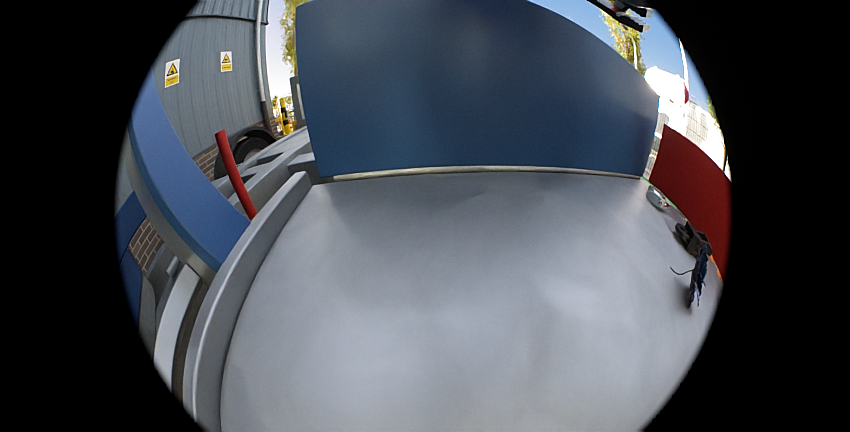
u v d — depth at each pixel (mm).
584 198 165
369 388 55
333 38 115
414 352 70
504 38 124
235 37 737
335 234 134
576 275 93
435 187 184
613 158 208
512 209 152
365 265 111
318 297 91
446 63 143
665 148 146
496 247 119
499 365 61
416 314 86
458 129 186
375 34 119
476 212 150
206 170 1049
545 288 90
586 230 125
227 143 181
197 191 72
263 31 1175
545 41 119
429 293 95
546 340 66
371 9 101
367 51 130
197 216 68
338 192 185
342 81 145
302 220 148
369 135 183
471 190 178
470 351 69
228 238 90
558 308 78
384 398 52
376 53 132
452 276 103
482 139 194
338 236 132
